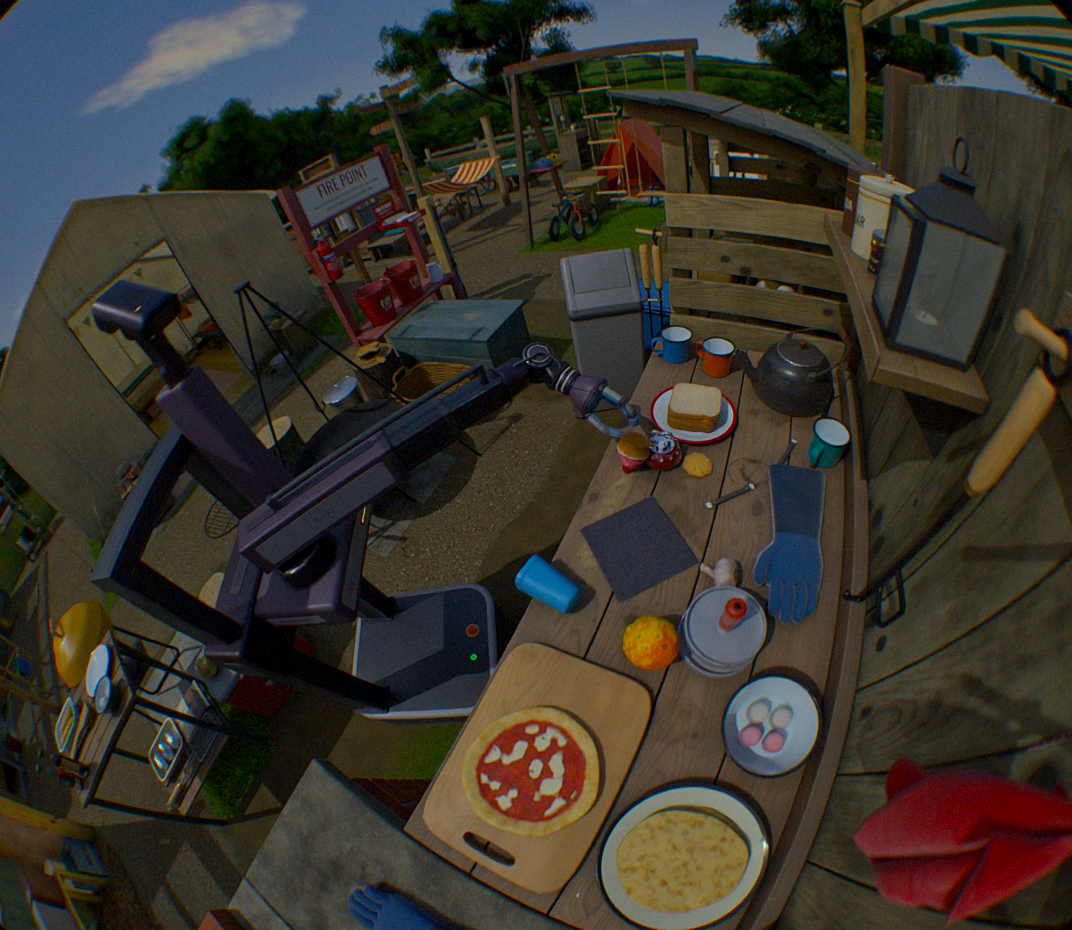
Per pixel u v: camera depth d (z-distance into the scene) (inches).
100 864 26.67
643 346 74.99
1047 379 4.91
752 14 331.03
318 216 82.49
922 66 178.00
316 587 29.28
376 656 51.80
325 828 20.56
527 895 14.76
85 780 21.98
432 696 46.80
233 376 161.56
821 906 7.70
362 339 103.99
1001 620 6.98
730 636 20.38
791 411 31.88
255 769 49.14
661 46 90.28
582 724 20.62
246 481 30.82
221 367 178.46
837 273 29.37
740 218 30.69
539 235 173.88
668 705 20.76
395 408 84.16
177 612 22.29
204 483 31.11
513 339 95.72
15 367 56.06
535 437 87.44
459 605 54.80
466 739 21.19
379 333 102.15
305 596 28.90
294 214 76.02
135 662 53.03
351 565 31.64
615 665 23.12
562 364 32.94
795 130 27.60
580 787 18.00
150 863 32.64
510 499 77.96
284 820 20.91
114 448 98.31
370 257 221.18
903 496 17.76
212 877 34.07
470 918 15.66
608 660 23.43
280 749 52.33
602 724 20.38
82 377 81.55
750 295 36.23
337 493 27.85
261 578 30.99
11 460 59.75
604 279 67.65
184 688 61.86
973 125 6.47
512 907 16.04
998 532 8.38
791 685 18.07
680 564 26.28
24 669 55.45
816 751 15.80
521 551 69.98
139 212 80.84
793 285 40.60
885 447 21.89
